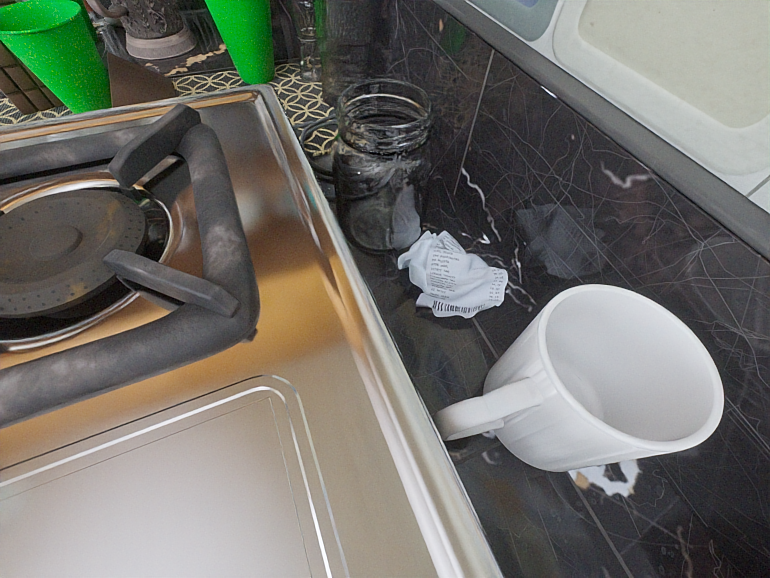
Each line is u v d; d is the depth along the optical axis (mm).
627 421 199
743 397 161
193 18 608
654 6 163
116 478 121
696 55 153
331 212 197
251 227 191
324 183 366
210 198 188
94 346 139
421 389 243
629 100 184
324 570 109
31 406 130
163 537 112
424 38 328
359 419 135
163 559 109
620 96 188
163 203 202
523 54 230
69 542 110
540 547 194
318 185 209
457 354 259
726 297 156
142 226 186
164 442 128
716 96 151
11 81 389
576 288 177
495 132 271
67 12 362
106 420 132
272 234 189
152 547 110
